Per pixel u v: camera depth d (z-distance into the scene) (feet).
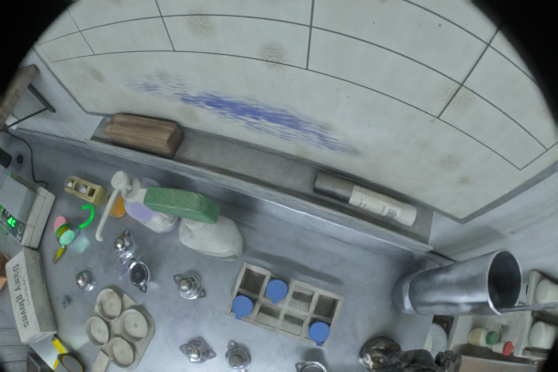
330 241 1.802
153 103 0.886
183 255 1.802
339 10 0.360
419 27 0.321
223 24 0.469
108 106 0.982
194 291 1.680
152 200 0.963
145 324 1.674
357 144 0.764
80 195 1.822
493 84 0.334
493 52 0.269
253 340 1.661
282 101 0.697
